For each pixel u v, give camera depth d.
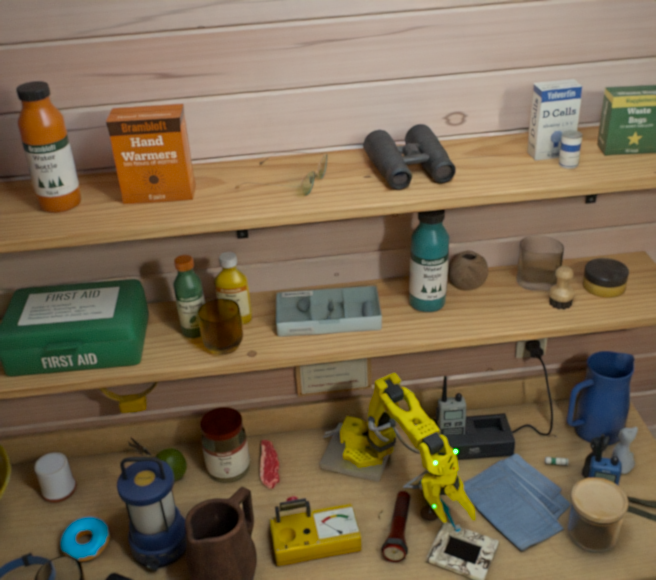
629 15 1.462
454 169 1.380
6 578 1.593
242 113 1.477
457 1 1.412
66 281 1.626
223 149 1.511
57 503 1.747
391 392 1.611
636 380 1.962
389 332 1.549
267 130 1.501
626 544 1.589
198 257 1.631
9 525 1.703
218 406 1.852
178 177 1.367
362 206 1.345
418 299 1.583
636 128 1.426
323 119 1.502
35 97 1.271
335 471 1.781
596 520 1.509
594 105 1.551
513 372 1.901
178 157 1.346
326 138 1.523
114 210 1.373
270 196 1.388
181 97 1.449
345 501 1.713
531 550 1.588
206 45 1.402
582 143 1.504
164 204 1.382
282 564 1.580
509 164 1.446
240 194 1.400
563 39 1.472
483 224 1.668
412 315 1.591
